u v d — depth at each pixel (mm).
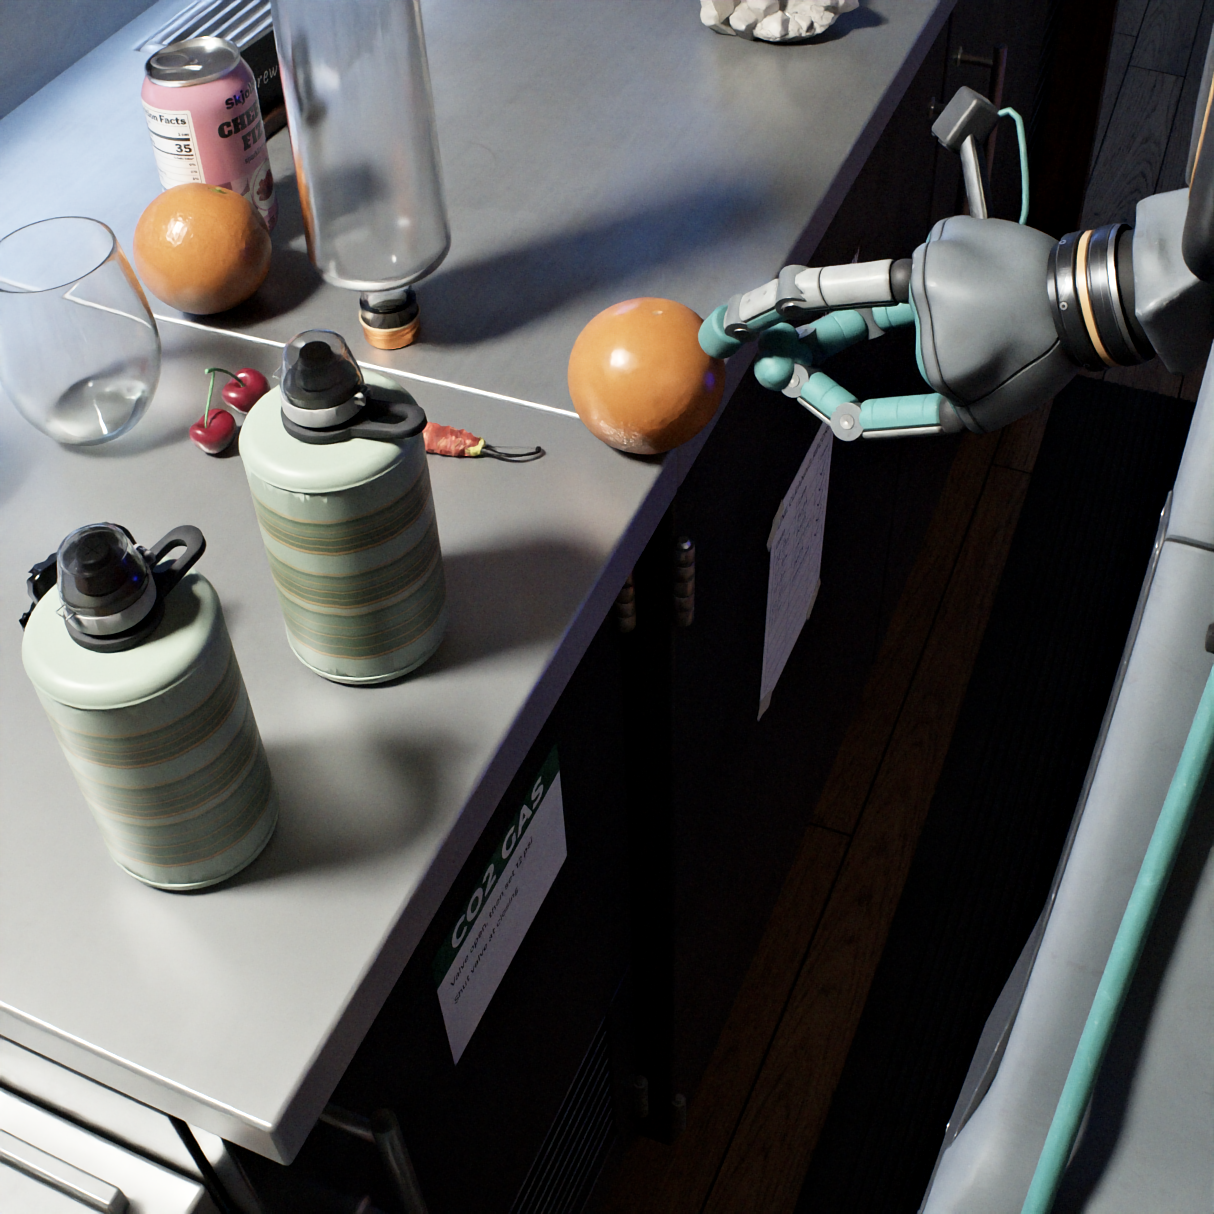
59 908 608
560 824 896
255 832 612
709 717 1055
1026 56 1742
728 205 944
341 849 626
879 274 654
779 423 1018
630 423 747
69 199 982
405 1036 747
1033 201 2306
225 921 603
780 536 1110
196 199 830
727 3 1071
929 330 643
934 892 1641
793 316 681
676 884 1102
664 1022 1244
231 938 598
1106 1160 324
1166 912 310
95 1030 570
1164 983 313
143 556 543
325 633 660
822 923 1627
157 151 871
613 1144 1303
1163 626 300
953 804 1720
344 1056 587
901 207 1230
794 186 957
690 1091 1419
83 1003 578
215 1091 552
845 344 733
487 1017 864
